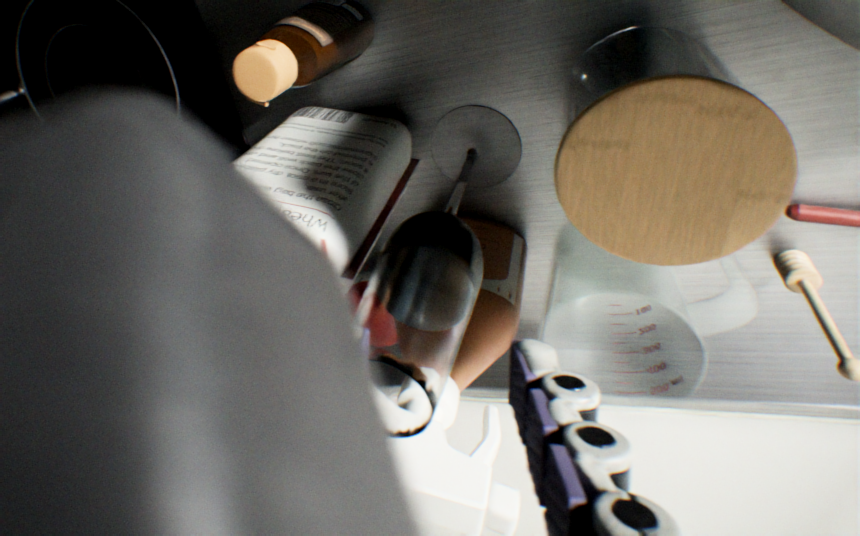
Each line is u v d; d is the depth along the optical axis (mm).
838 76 340
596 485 117
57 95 582
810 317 405
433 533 389
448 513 269
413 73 437
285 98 489
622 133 275
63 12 533
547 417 139
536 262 466
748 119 253
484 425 312
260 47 319
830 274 388
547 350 173
